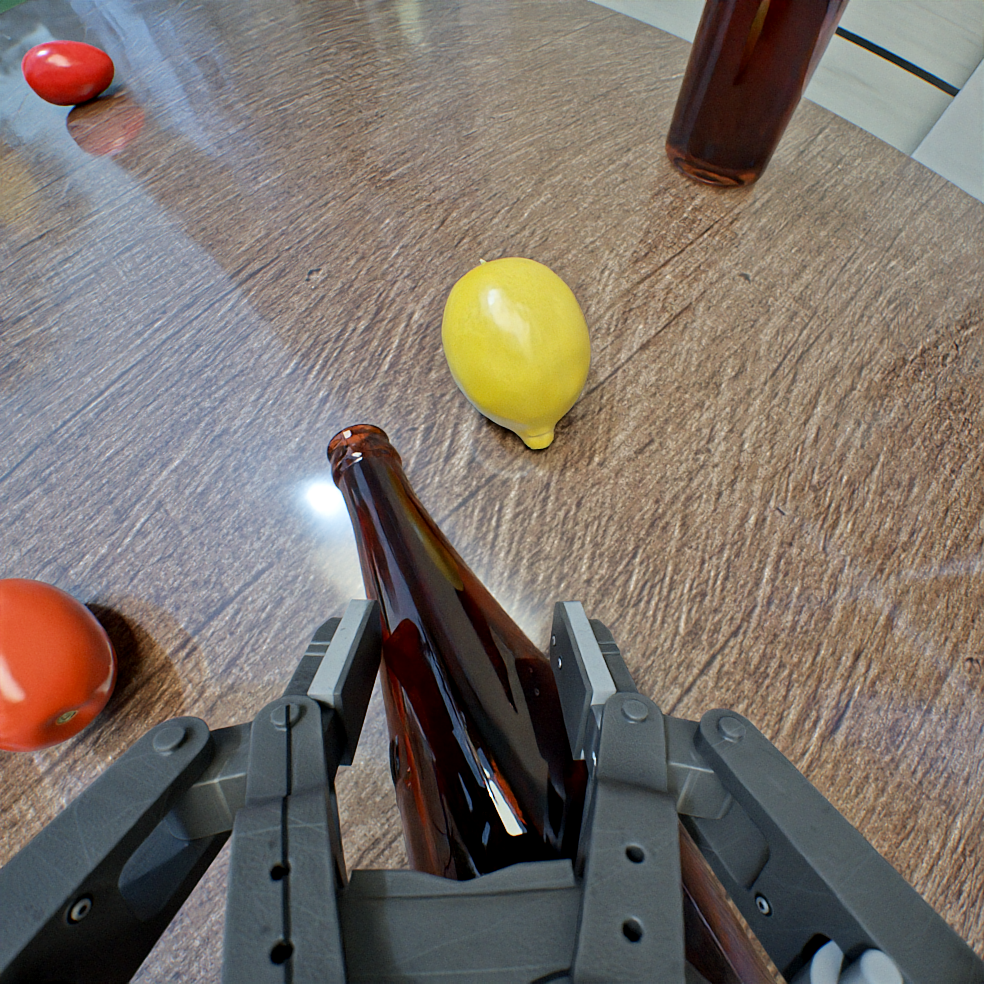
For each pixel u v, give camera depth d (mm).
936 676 157
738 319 219
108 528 174
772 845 59
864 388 206
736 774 67
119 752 143
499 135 273
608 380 203
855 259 240
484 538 176
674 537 177
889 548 176
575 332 151
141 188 256
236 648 158
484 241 235
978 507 184
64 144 281
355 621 102
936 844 135
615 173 260
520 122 280
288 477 183
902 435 197
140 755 61
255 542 173
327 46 326
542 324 142
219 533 174
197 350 207
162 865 61
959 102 277
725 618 166
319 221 241
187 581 167
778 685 157
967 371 213
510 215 243
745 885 65
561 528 177
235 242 235
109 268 229
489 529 177
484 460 187
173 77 313
